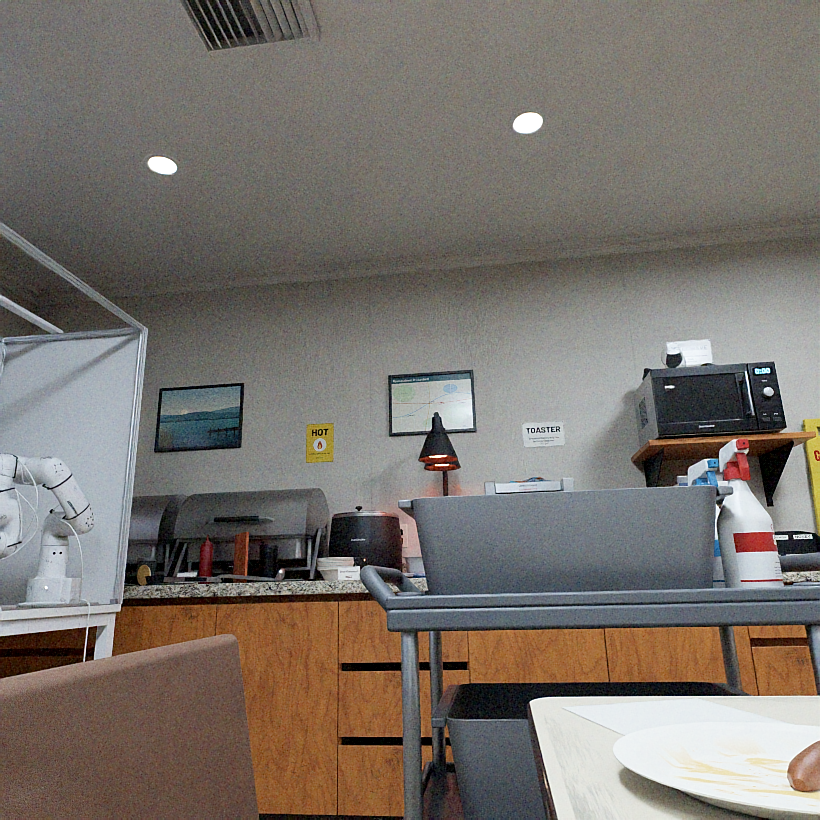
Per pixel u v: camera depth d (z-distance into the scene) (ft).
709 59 7.332
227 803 1.738
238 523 9.074
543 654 7.510
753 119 8.314
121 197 9.603
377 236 10.860
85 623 6.404
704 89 7.781
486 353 10.957
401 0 6.491
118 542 7.174
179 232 10.580
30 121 8.014
